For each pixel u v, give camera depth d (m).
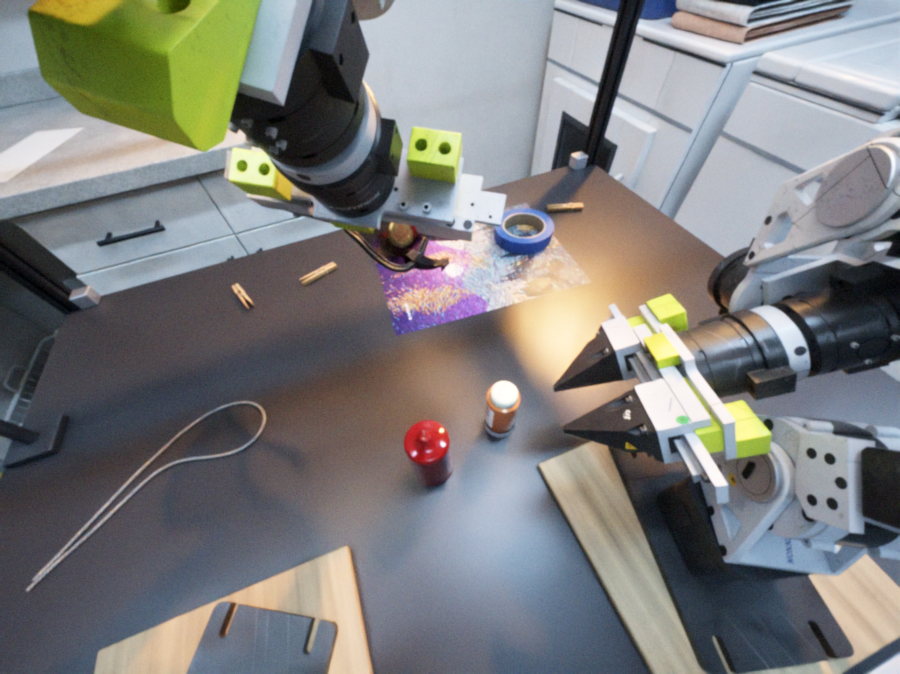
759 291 0.273
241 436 0.463
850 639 0.296
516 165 1.530
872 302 0.209
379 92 1.145
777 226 0.245
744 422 0.222
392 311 0.577
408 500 0.400
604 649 0.313
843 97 0.605
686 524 0.315
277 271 0.661
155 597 0.361
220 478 0.431
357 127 0.149
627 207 0.701
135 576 0.374
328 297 0.608
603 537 0.354
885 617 0.303
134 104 0.082
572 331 0.526
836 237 0.201
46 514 0.420
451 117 1.283
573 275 0.596
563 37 1.099
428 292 0.597
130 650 0.327
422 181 0.217
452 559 0.362
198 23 0.080
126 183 0.633
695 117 0.802
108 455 0.460
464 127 1.327
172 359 0.550
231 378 0.520
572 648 0.315
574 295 0.569
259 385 0.509
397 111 1.206
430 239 0.305
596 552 0.346
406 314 0.571
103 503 0.423
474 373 0.495
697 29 0.771
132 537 0.397
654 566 0.336
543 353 0.506
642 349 0.288
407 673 0.313
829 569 0.257
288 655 0.309
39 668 0.333
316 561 0.359
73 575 0.379
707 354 0.239
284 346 0.550
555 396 0.464
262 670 0.304
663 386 0.242
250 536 0.389
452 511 0.389
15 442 0.468
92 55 0.079
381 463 0.427
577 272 0.600
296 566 0.369
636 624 0.312
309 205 0.250
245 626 0.323
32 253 1.150
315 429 0.461
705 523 0.290
